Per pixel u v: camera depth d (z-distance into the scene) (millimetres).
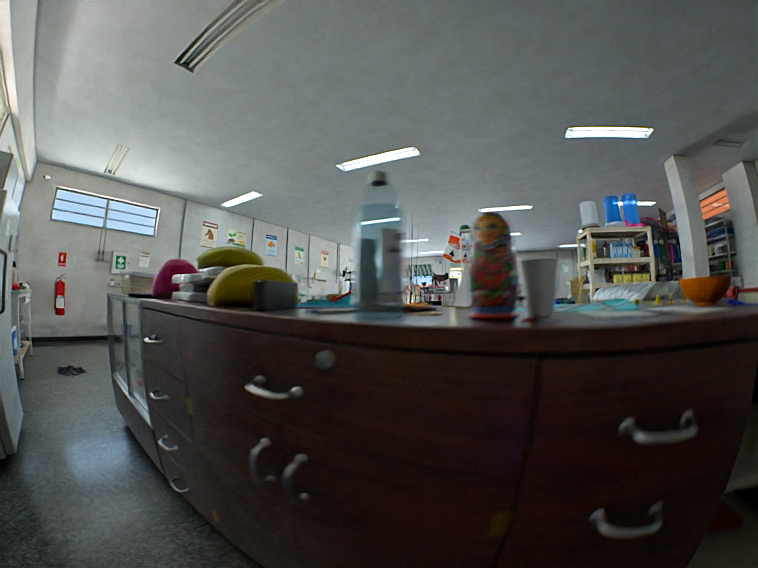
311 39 1582
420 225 7573
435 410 303
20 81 619
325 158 3680
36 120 1249
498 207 5655
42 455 506
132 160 2897
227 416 498
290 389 412
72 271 2704
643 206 4243
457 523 267
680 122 1507
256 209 5912
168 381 661
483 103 2318
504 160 3497
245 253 919
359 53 1767
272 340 436
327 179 4439
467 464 276
